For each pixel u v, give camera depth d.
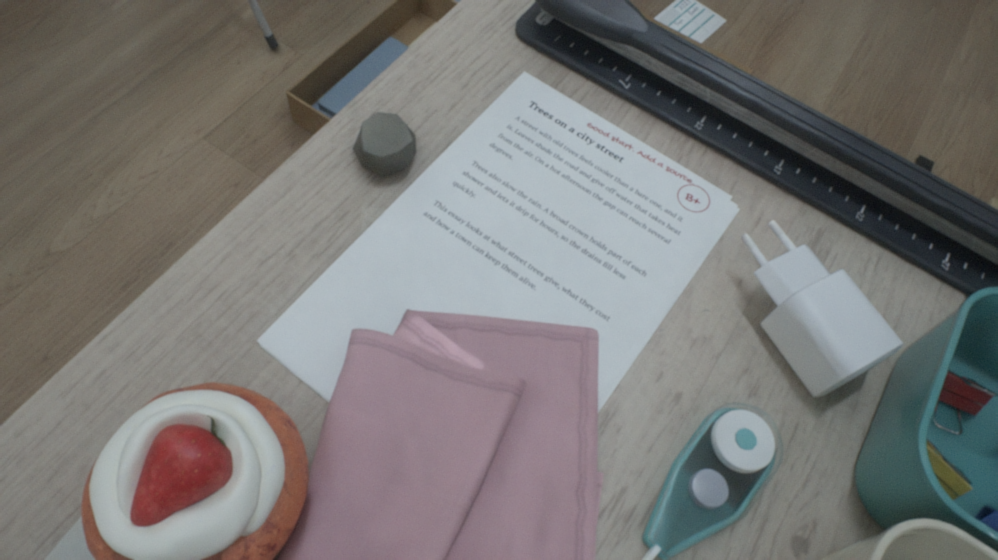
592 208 0.361
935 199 0.348
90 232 1.164
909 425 0.276
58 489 0.274
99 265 1.137
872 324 0.303
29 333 1.072
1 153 1.219
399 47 1.333
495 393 0.297
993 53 1.611
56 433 0.284
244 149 1.273
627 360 0.324
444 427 0.292
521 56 0.410
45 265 1.128
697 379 0.323
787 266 0.321
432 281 0.332
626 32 0.382
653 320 0.335
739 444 0.295
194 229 1.186
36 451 0.280
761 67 1.508
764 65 1.512
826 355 0.300
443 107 0.386
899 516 0.281
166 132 1.275
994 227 0.343
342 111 0.377
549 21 0.417
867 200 0.377
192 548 0.211
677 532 0.290
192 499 0.215
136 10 1.410
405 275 0.332
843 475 0.308
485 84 0.397
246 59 1.376
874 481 0.290
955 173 1.419
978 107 1.519
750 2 1.606
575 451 0.298
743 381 0.325
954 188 0.352
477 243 0.345
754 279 0.352
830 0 1.640
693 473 0.302
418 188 0.357
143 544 0.208
